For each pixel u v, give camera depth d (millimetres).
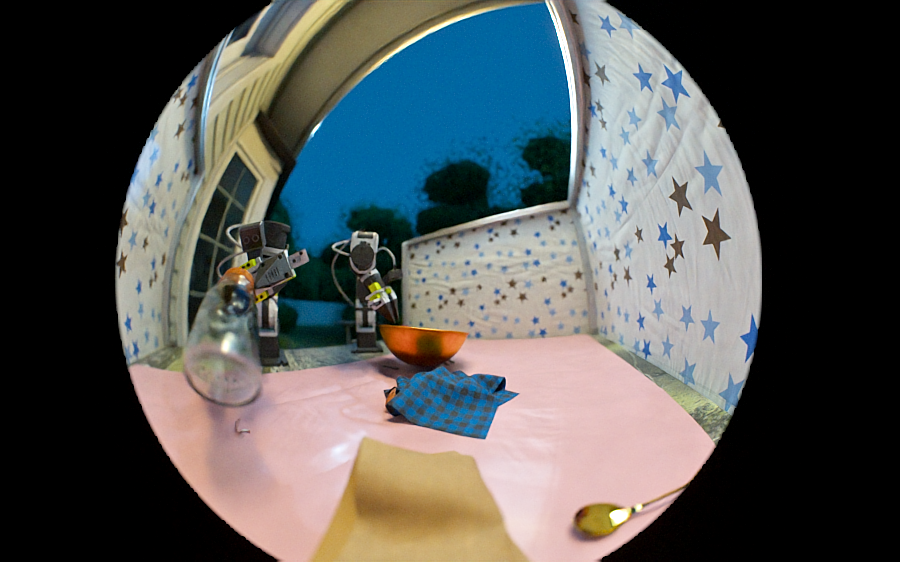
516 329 794
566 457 85
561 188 3605
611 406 126
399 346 396
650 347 181
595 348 383
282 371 304
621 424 87
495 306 865
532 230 807
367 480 59
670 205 101
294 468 67
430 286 1083
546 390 240
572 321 660
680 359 83
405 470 74
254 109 388
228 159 437
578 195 573
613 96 101
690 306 79
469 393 239
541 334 728
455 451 132
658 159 89
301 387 248
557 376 283
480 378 286
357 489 52
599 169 310
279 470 55
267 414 130
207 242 1308
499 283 870
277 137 761
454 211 6063
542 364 376
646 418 68
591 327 584
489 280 899
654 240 166
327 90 793
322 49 379
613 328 395
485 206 8118
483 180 6244
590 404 153
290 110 823
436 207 6045
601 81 99
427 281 1099
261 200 918
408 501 52
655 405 74
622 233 293
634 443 51
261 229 192
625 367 207
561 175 3292
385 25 334
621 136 153
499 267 879
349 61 585
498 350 599
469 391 241
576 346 458
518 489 68
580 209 602
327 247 7691
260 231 189
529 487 67
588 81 131
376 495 52
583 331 624
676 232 101
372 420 191
